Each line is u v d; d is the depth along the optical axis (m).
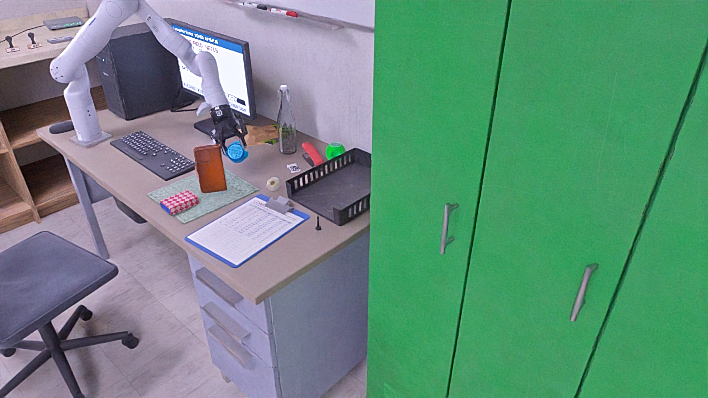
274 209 1.612
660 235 0.817
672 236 0.805
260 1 1.956
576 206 0.899
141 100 2.214
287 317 1.450
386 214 1.262
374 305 1.459
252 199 1.667
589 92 0.804
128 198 1.678
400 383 1.532
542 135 0.889
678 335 0.864
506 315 1.121
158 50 2.187
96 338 1.997
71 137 2.042
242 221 1.560
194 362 2.019
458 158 1.037
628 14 0.722
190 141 2.045
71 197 2.963
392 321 1.430
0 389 1.804
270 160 1.908
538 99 0.868
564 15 0.783
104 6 1.621
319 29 1.816
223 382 1.939
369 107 1.802
